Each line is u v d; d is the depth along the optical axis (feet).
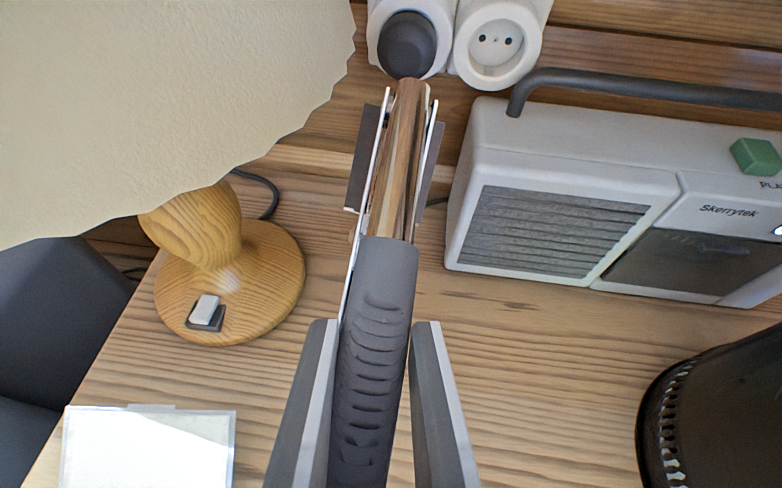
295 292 1.102
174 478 0.793
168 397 0.972
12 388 1.205
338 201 1.380
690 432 0.809
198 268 1.009
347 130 1.281
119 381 0.988
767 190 0.846
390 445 0.346
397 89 0.611
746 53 0.958
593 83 0.849
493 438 0.958
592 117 0.966
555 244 1.031
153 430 0.798
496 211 0.949
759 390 0.684
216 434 0.802
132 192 0.347
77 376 1.440
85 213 0.342
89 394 0.967
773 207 0.832
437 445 0.253
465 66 0.901
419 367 0.330
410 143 0.528
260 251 1.122
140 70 0.305
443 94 1.126
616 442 0.968
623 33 0.963
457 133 1.236
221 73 0.349
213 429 0.802
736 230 0.905
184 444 0.798
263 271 1.089
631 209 0.886
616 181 0.840
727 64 0.976
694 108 1.067
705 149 0.917
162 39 0.310
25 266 1.198
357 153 0.731
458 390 1.021
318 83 0.458
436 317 1.139
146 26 0.297
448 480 0.232
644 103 1.073
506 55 0.924
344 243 1.275
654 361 1.096
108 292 1.538
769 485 0.630
